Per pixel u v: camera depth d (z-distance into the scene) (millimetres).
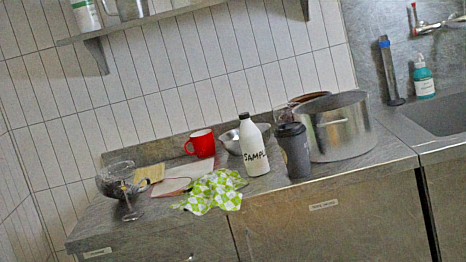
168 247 1778
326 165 1813
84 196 2453
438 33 2308
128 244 1775
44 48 2313
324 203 1751
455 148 1695
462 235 1778
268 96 2365
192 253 1778
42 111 2370
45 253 2443
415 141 1814
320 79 2351
